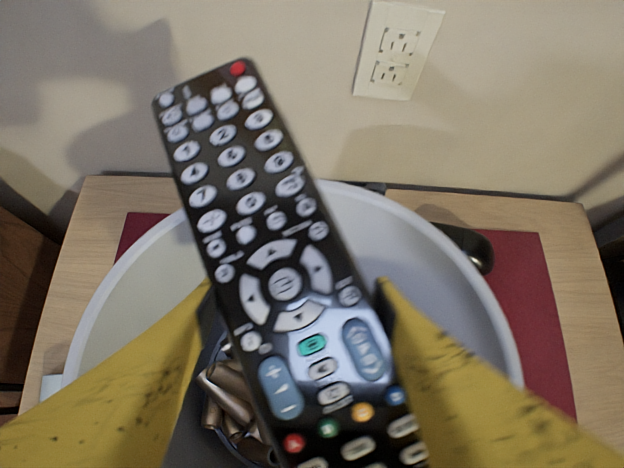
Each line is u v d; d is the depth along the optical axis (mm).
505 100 376
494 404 58
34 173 536
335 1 280
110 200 492
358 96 385
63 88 366
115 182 505
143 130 442
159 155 494
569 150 452
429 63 337
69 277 437
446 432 59
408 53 319
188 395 330
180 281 264
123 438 50
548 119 399
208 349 384
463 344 237
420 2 276
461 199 535
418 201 528
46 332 404
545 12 271
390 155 486
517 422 53
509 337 198
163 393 68
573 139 429
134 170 531
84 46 315
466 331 232
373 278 318
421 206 524
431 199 531
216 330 386
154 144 470
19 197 615
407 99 379
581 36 287
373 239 269
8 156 487
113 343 208
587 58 309
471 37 305
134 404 57
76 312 418
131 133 447
